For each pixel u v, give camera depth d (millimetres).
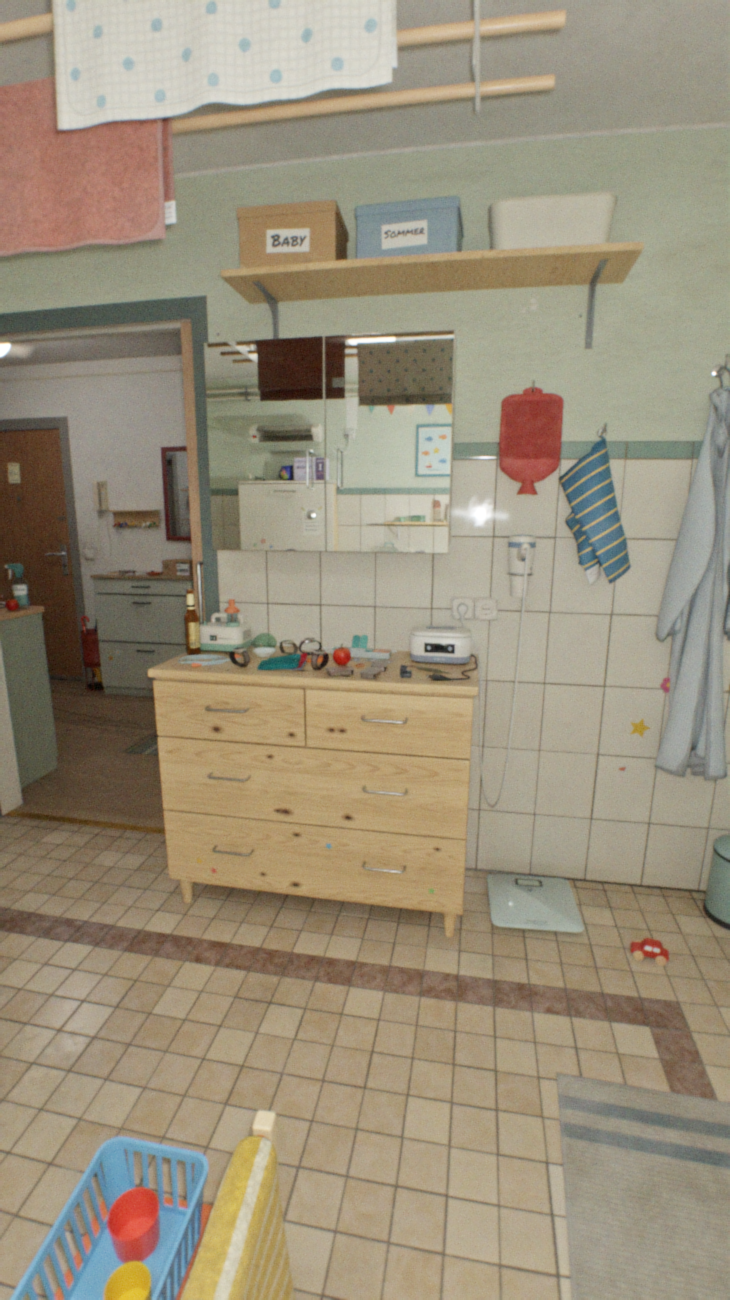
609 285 1782
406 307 1901
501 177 1771
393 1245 1071
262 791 1881
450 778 1755
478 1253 1057
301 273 1732
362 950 1852
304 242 1707
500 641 2079
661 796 2093
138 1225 858
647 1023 1570
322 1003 1643
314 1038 1529
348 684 1746
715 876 1961
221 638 2073
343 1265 1039
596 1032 1544
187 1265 805
